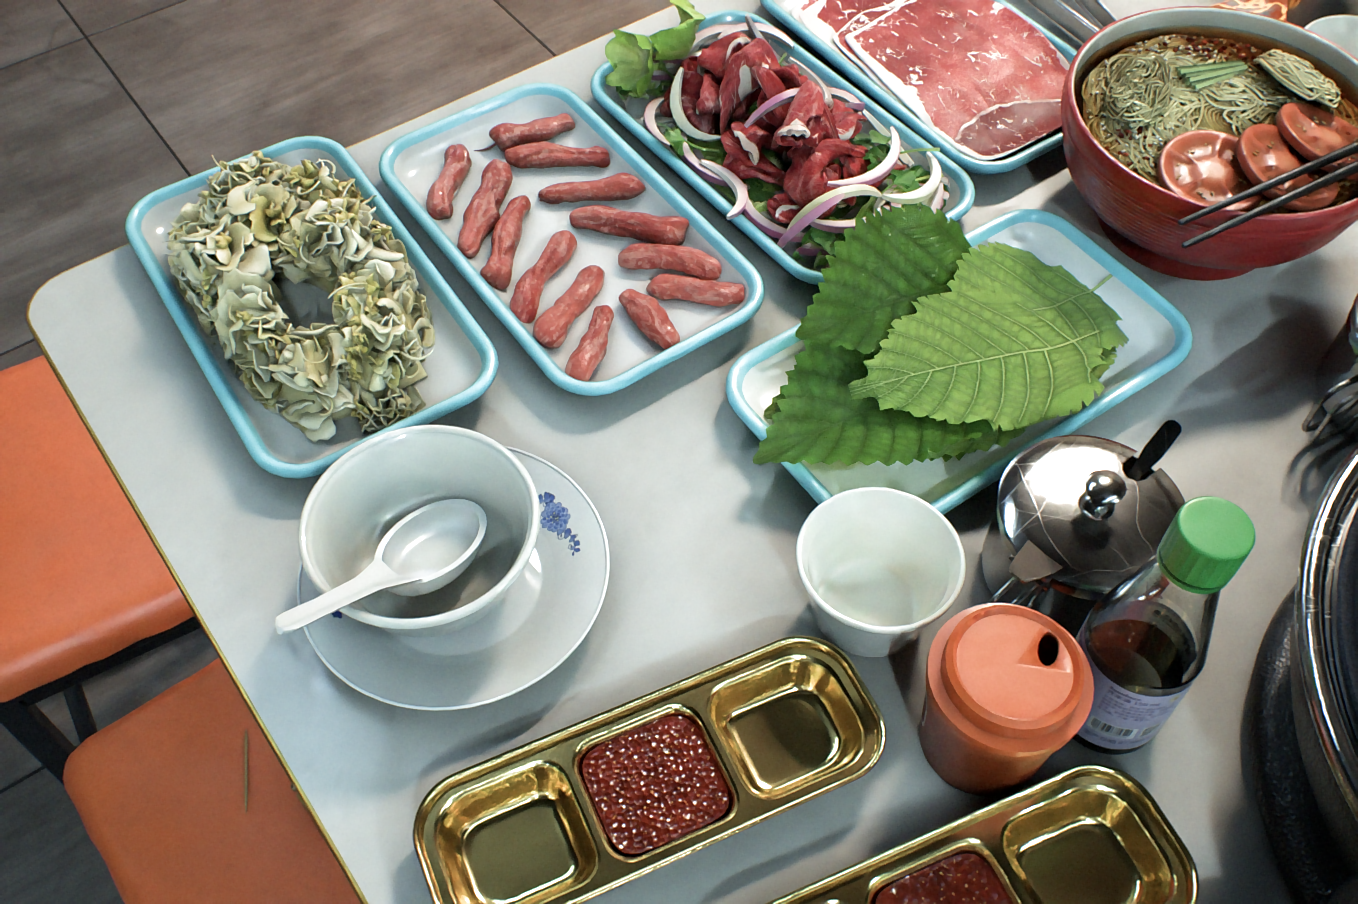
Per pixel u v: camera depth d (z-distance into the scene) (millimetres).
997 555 611
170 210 782
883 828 566
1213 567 470
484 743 588
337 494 609
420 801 572
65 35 2119
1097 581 572
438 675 596
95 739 922
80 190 1898
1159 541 583
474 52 2096
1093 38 761
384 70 2068
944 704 529
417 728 593
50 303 749
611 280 756
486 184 786
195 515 662
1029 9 923
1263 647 605
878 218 714
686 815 555
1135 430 697
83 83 2045
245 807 877
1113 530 584
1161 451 607
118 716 1402
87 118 1995
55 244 1831
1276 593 637
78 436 1070
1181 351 704
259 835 871
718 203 774
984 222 792
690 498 669
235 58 2085
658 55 848
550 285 753
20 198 1888
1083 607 586
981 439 675
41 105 2013
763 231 773
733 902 546
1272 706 582
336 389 673
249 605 631
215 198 743
